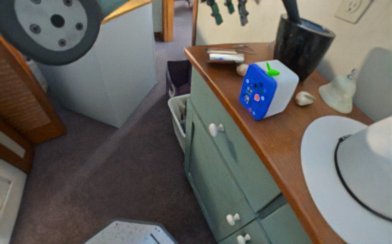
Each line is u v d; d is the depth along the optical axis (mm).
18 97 874
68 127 1298
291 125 338
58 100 1378
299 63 390
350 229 205
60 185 988
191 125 693
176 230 915
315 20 480
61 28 146
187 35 2584
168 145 1275
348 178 241
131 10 981
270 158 285
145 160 1182
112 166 1128
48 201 909
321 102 403
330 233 205
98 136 1271
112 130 1319
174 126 1274
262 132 320
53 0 131
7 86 806
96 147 1208
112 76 1060
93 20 166
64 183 1001
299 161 284
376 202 210
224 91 387
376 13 341
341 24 412
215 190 649
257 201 381
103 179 1061
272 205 349
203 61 466
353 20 380
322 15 453
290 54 387
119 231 657
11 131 920
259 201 373
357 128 350
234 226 535
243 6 354
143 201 1004
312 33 322
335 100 386
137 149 1232
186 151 890
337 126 346
